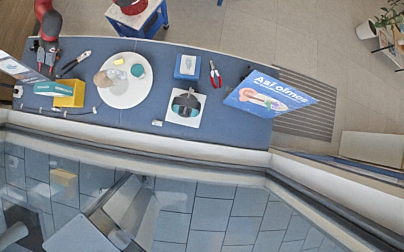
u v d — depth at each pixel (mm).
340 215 400
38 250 1356
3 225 1257
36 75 666
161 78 898
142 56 874
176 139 910
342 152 1729
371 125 1878
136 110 891
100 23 1345
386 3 1894
